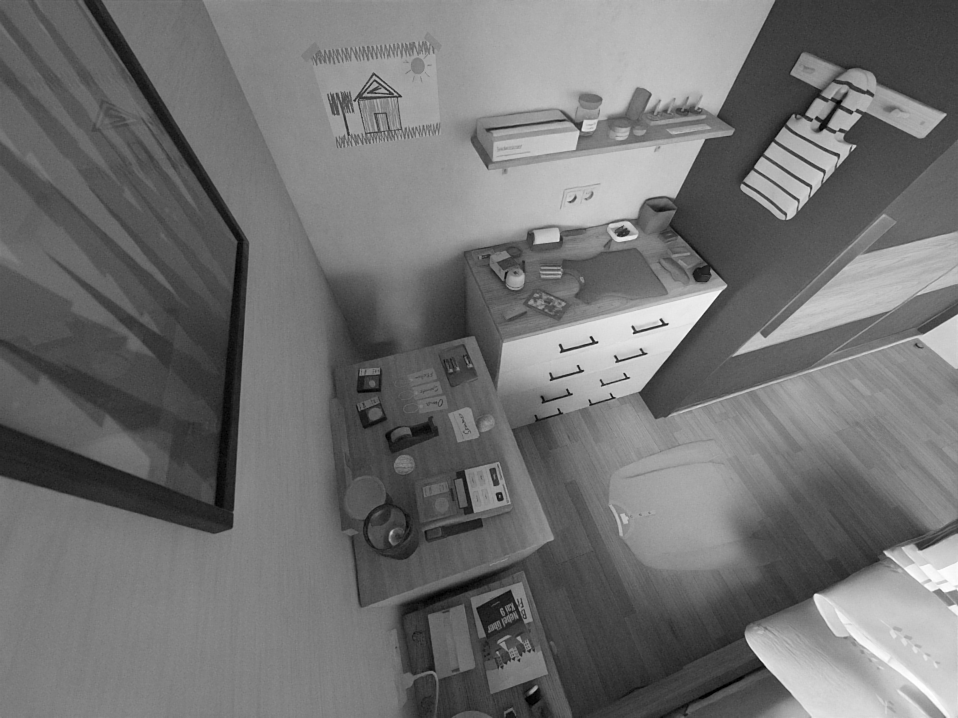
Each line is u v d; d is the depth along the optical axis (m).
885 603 0.920
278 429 0.545
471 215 1.286
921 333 2.293
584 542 1.672
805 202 1.030
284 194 0.981
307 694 0.429
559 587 1.570
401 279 1.425
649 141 1.072
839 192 0.979
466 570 0.748
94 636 0.208
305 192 1.049
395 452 0.881
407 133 1.004
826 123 0.969
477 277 1.319
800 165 0.994
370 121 0.952
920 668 0.814
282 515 0.486
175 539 0.288
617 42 0.980
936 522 1.748
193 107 0.532
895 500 1.804
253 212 0.685
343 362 1.220
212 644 0.298
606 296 1.279
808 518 1.749
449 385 0.993
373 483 0.724
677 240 1.464
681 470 1.856
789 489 1.826
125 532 0.245
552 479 1.831
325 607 0.548
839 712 0.805
